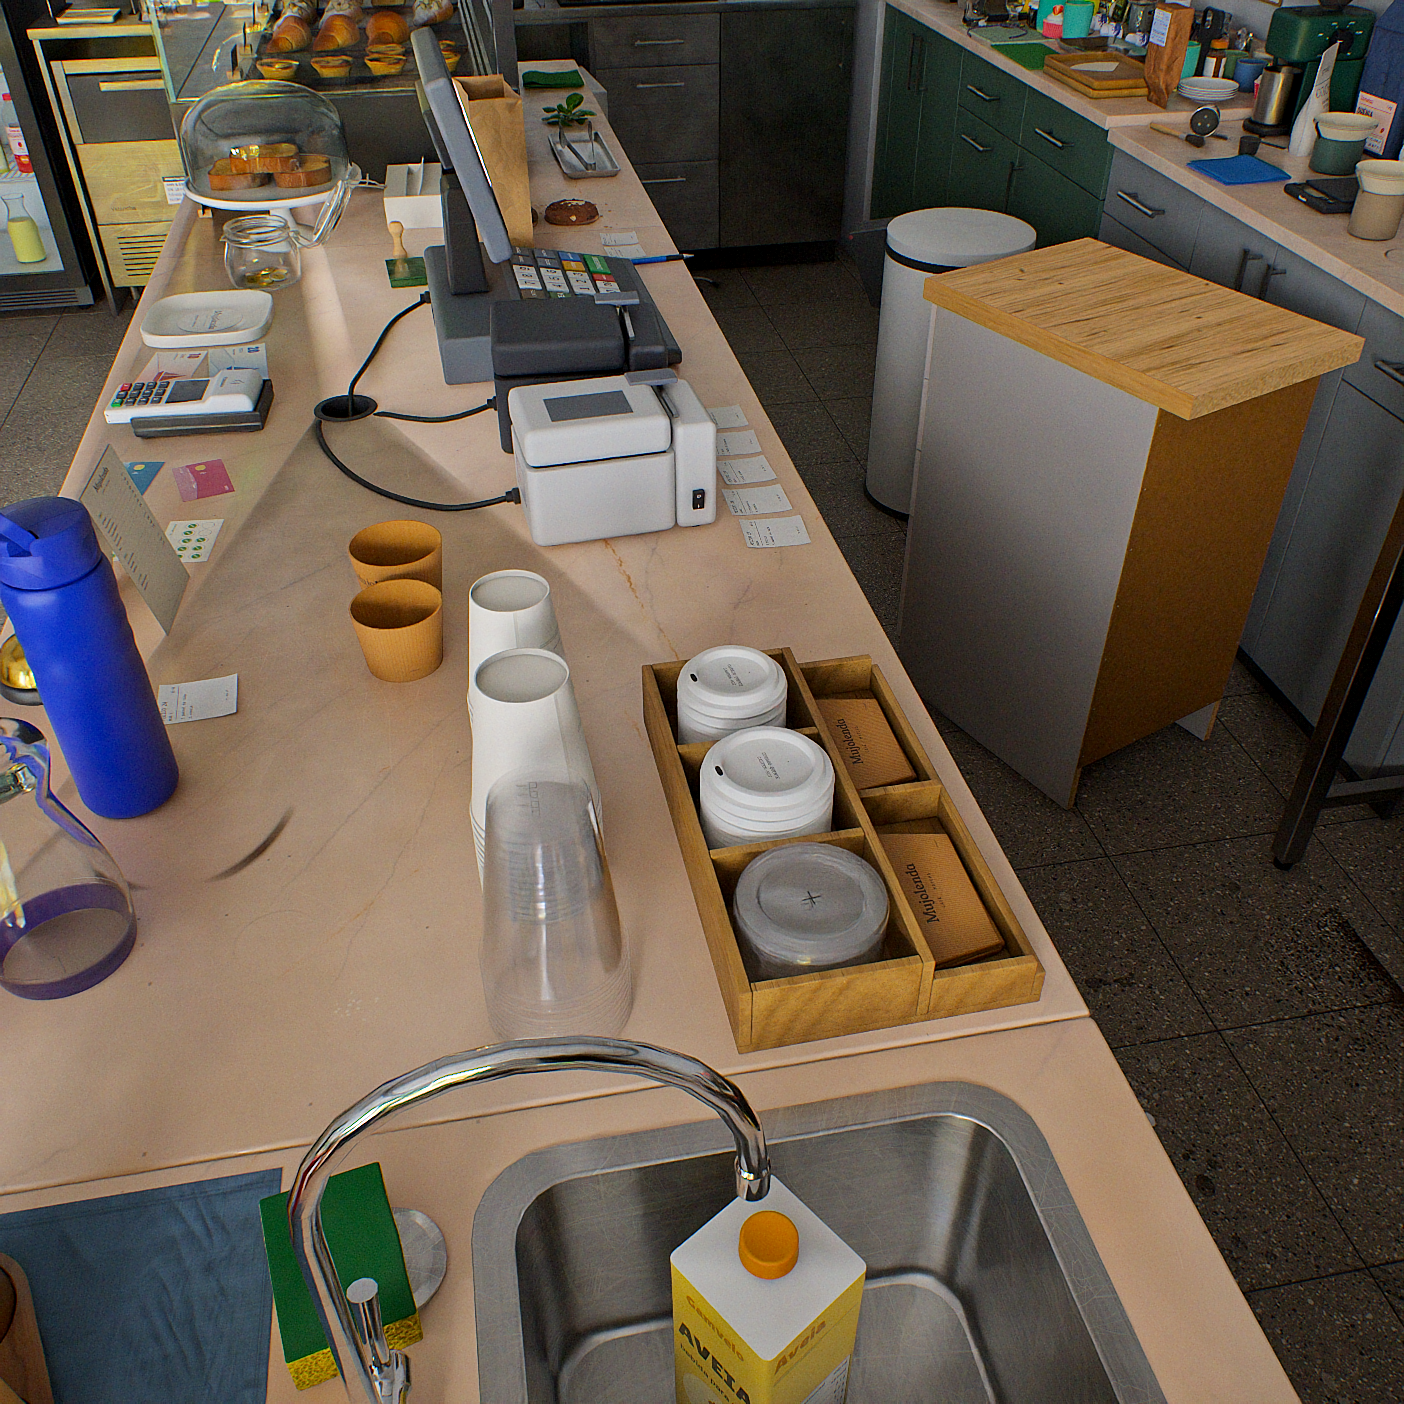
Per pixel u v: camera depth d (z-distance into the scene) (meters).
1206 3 3.507
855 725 1.034
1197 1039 2.022
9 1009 0.838
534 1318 0.747
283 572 1.262
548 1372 0.777
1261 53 3.132
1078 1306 0.679
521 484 1.301
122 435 1.503
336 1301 0.500
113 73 4.044
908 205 4.309
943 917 0.869
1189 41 3.090
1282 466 2.212
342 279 1.913
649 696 1.013
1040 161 3.322
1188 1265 0.697
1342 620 2.355
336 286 1.890
